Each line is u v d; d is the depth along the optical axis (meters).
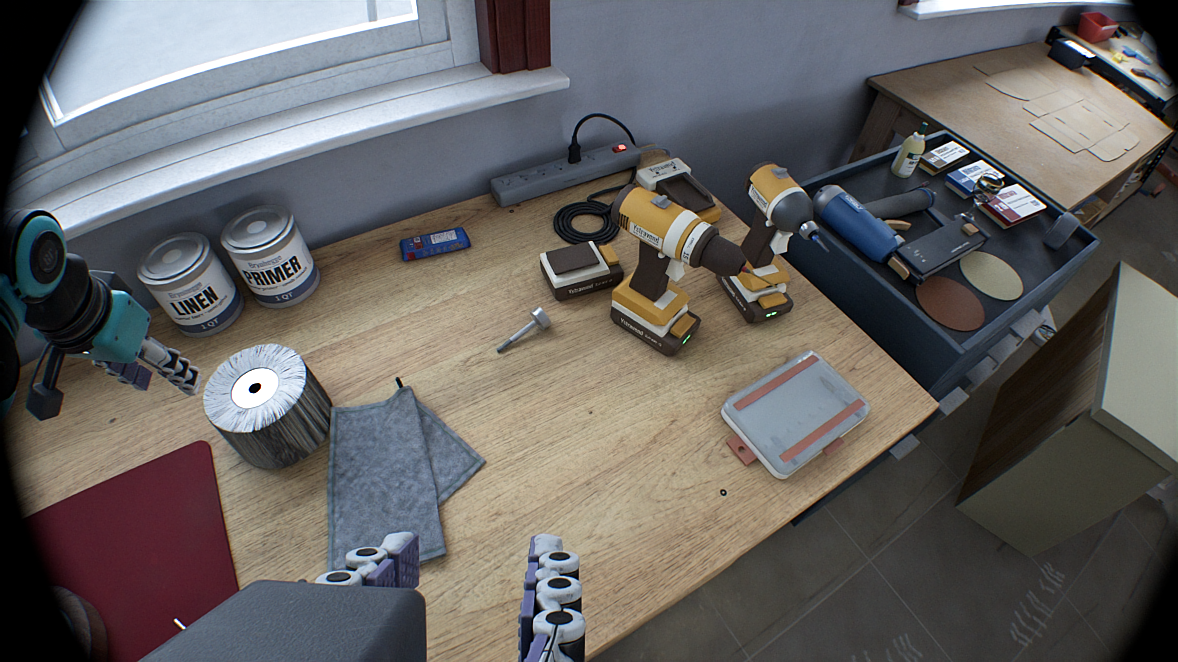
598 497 0.657
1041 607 1.370
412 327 0.804
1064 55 1.726
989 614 1.362
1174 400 1.074
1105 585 1.402
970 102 1.431
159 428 0.668
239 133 0.751
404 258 0.878
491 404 0.729
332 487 0.637
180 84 0.688
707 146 1.320
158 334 0.764
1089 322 1.387
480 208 0.987
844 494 1.580
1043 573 1.434
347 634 0.069
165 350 0.483
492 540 0.616
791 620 1.349
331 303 0.824
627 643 1.298
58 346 0.375
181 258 0.702
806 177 1.681
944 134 1.214
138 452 0.643
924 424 1.448
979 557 1.466
